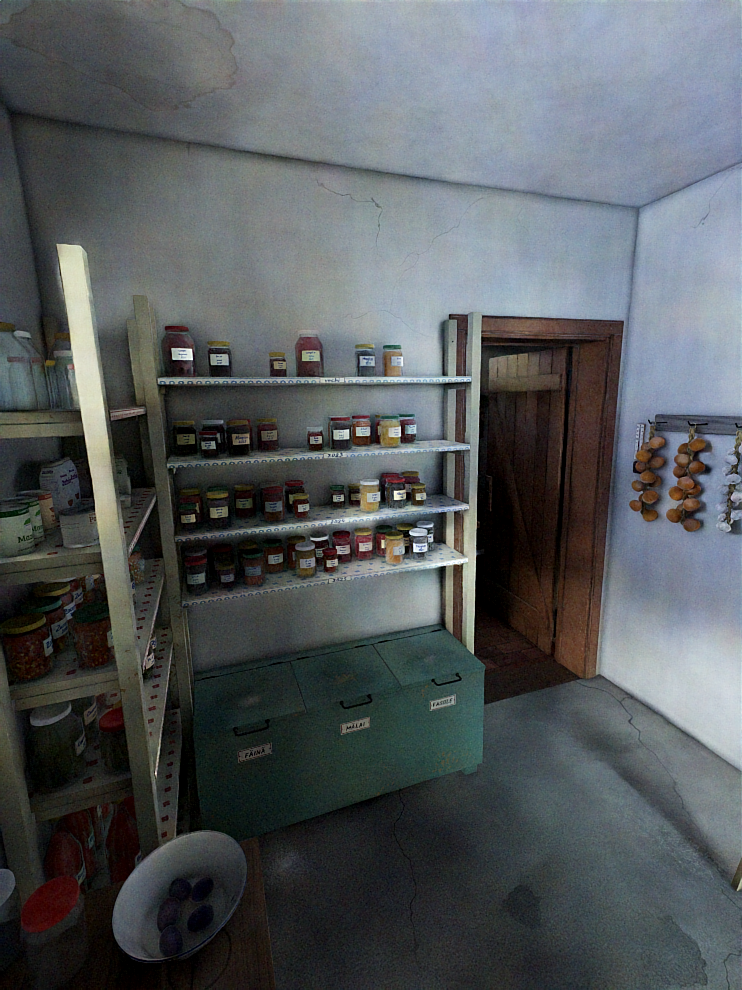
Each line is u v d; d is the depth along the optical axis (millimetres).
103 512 1032
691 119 1724
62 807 1161
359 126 1705
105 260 1766
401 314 2189
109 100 1543
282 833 1996
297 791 1948
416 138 1791
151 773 1179
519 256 2342
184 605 1824
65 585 1321
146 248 1803
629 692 2862
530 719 2654
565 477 2997
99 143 1700
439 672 2110
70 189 1695
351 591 2357
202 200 1838
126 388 1863
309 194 1964
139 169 1753
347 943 1598
